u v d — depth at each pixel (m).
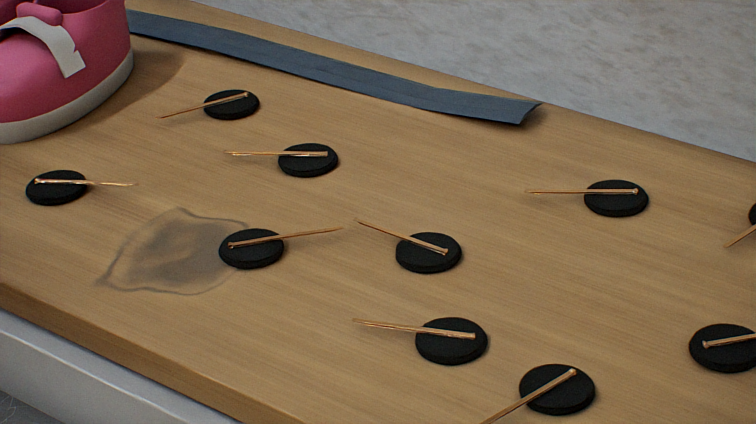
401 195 0.923
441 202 0.914
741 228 0.874
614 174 0.932
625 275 0.840
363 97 1.034
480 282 0.841
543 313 0.813
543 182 0.928
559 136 0.975
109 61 1.043
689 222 0.882
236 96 1.028
